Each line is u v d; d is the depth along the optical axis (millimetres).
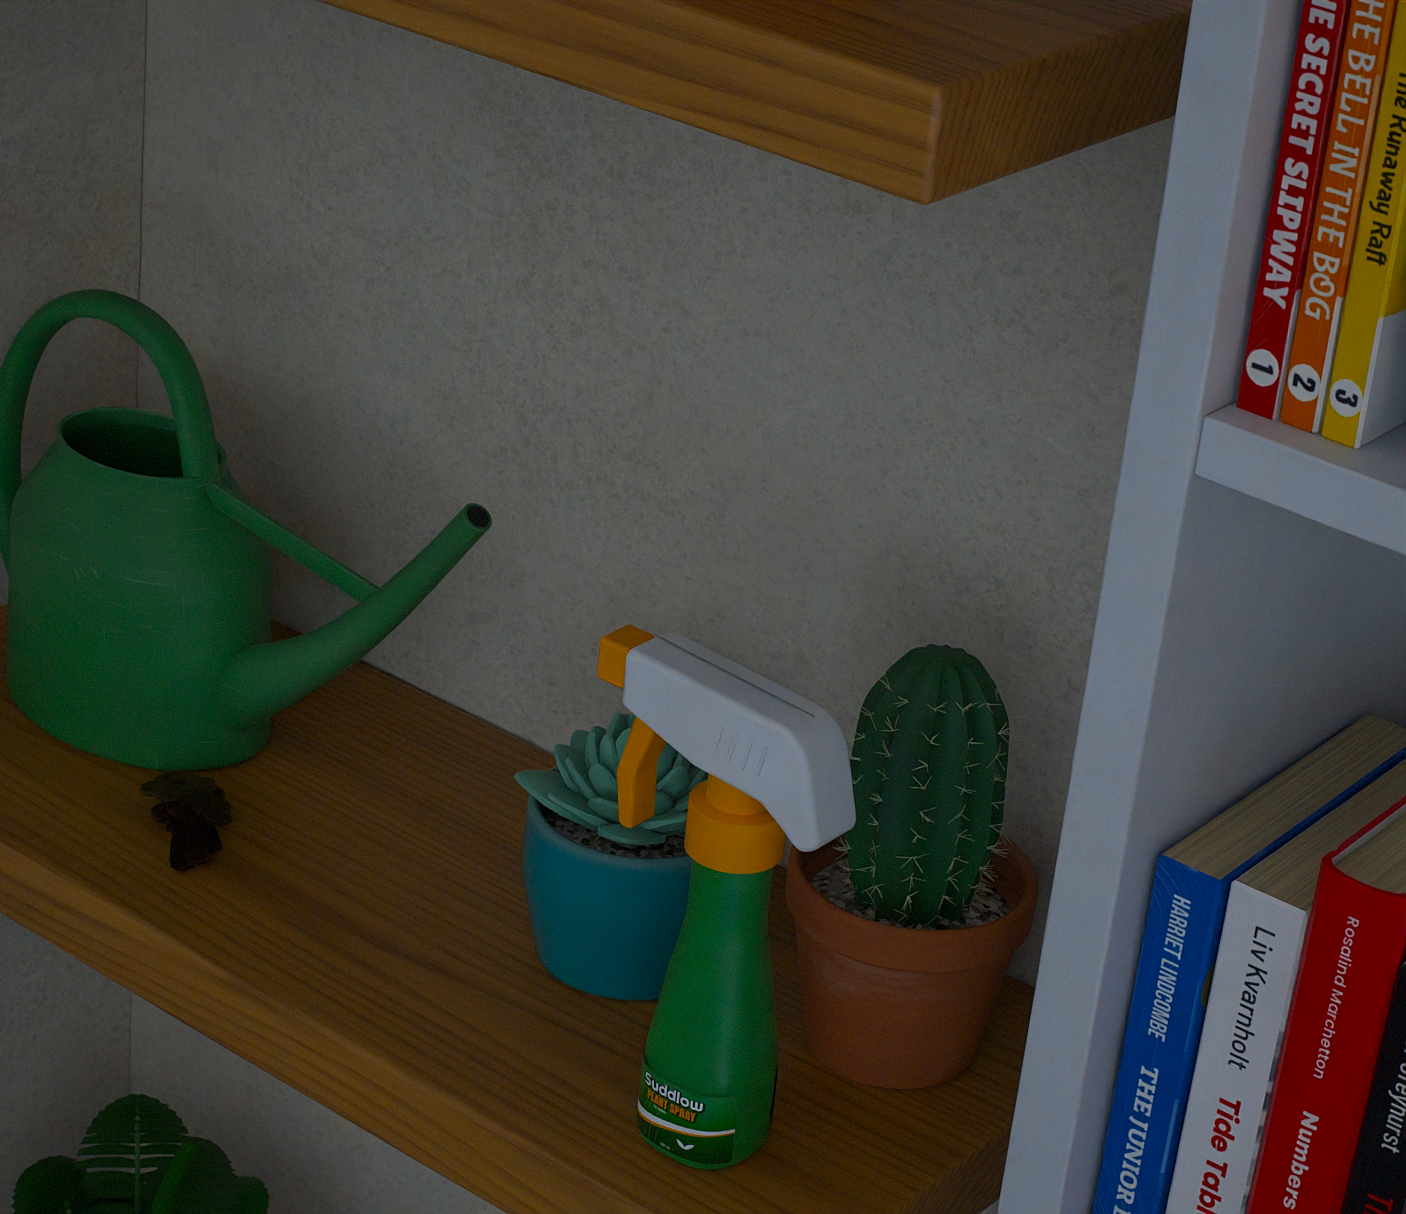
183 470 1299
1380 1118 947
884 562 1237
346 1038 1179
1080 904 973
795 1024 1214
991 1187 1175
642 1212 1106
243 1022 1211
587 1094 1162
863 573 1245
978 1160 1157
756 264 1230
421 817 1321
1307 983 949
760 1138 1136
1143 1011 991
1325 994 944
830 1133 1155
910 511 1221
